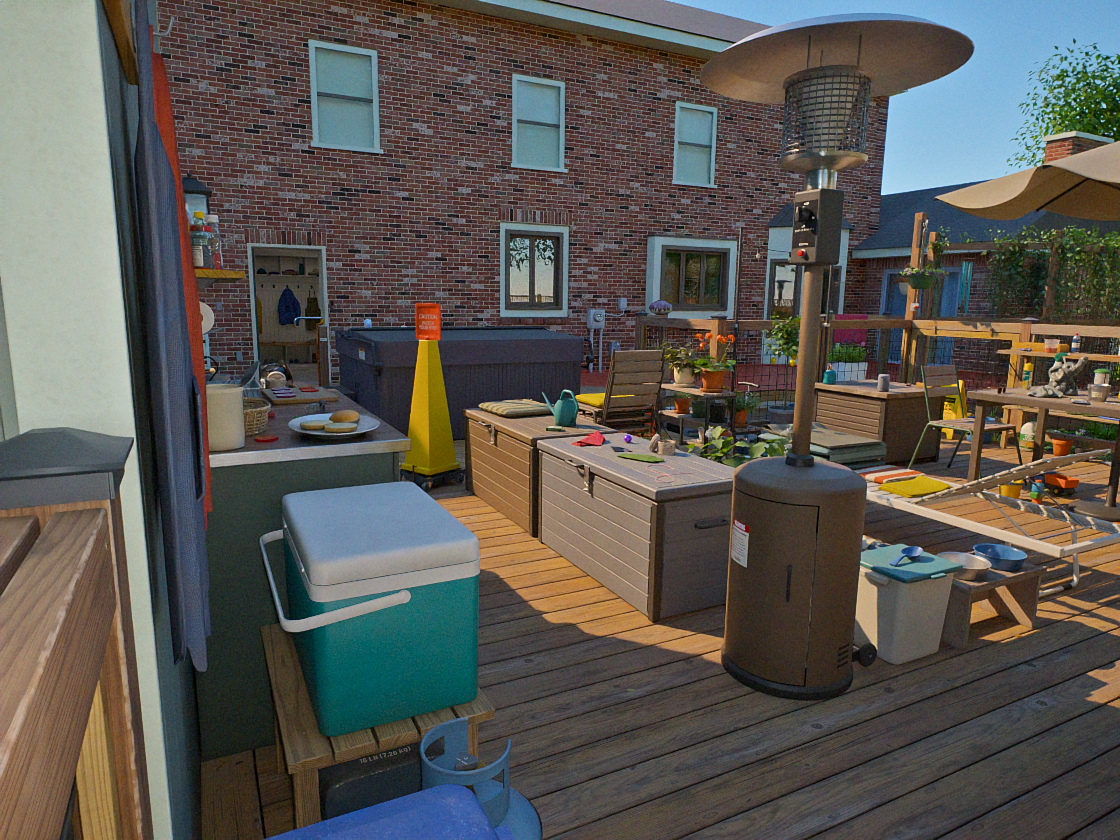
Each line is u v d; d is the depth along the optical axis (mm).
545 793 1938
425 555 1543
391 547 1535
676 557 2962
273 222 10336
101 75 639
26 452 571
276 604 1519
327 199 10619
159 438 780
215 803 1882
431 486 4932
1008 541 3124
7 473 548
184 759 1317
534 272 12470
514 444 4149
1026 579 2963
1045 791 1968
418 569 1539
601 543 3302
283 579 2067
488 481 4573
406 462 5096
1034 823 1847
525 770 2030
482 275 11915
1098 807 1908
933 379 5526
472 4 10882
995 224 13439
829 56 2406
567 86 12060
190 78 9595
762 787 1972
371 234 10987
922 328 7649
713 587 3084
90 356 669
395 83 10795
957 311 14121
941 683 2522
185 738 1400
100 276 662
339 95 10506
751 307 14666
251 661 2063
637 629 2907
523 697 2401
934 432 5979
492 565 3584
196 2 9489
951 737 2208
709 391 4803
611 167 12683
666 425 9552
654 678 2532
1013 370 6826
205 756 2047
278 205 10331
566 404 4214
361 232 10920
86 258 655
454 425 6668
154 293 766
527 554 3745
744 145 13932
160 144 773
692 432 8929
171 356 764
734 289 14067
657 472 3125
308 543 1553
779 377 12681
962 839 1788
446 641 1601
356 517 1741
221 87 9773
